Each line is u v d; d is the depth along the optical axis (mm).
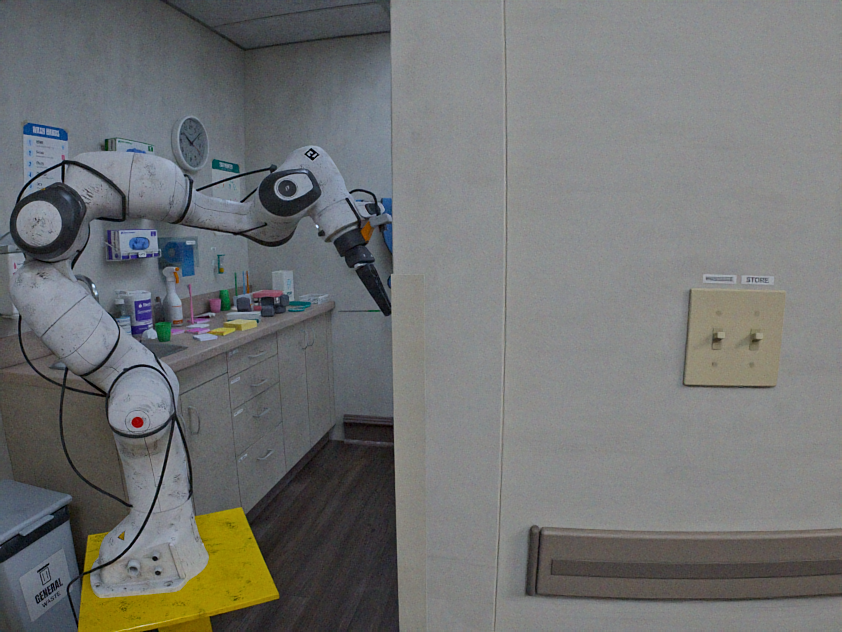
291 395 2560
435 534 645
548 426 618
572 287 588
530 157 574
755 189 531
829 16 479
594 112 553
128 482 826
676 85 530
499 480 618
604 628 647
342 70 2855
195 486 1751
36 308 718
